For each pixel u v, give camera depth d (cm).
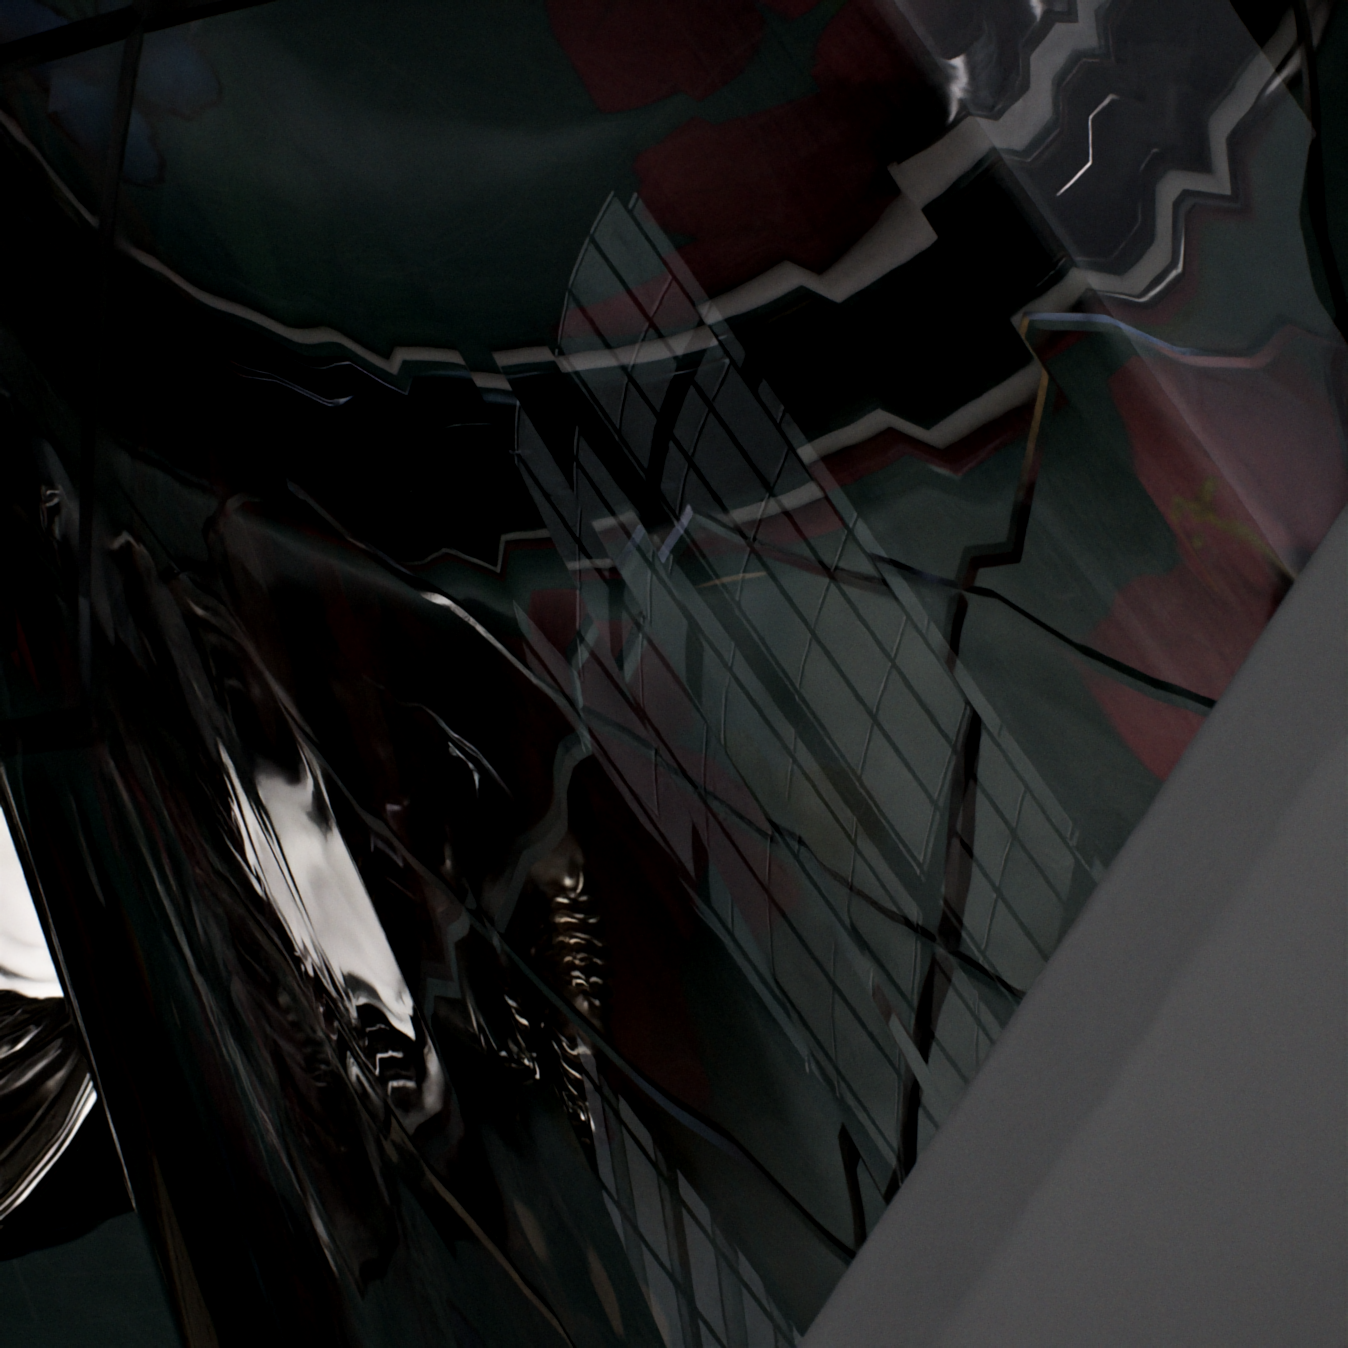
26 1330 53.3
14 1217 42.7
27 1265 53.2
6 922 50.8
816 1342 5.2
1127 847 5.0
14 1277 53.3
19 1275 53.3
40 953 50.6
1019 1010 5.1
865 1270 5.1
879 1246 5.1
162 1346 52.7
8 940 50.8
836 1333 5.1
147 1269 52.7
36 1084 50.2
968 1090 5.1
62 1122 42.7
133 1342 52.8
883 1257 5.1
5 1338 53.4
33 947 50.7
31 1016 50.6
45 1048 50.2
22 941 50.7
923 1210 5.0
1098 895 5.0
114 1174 45.3
